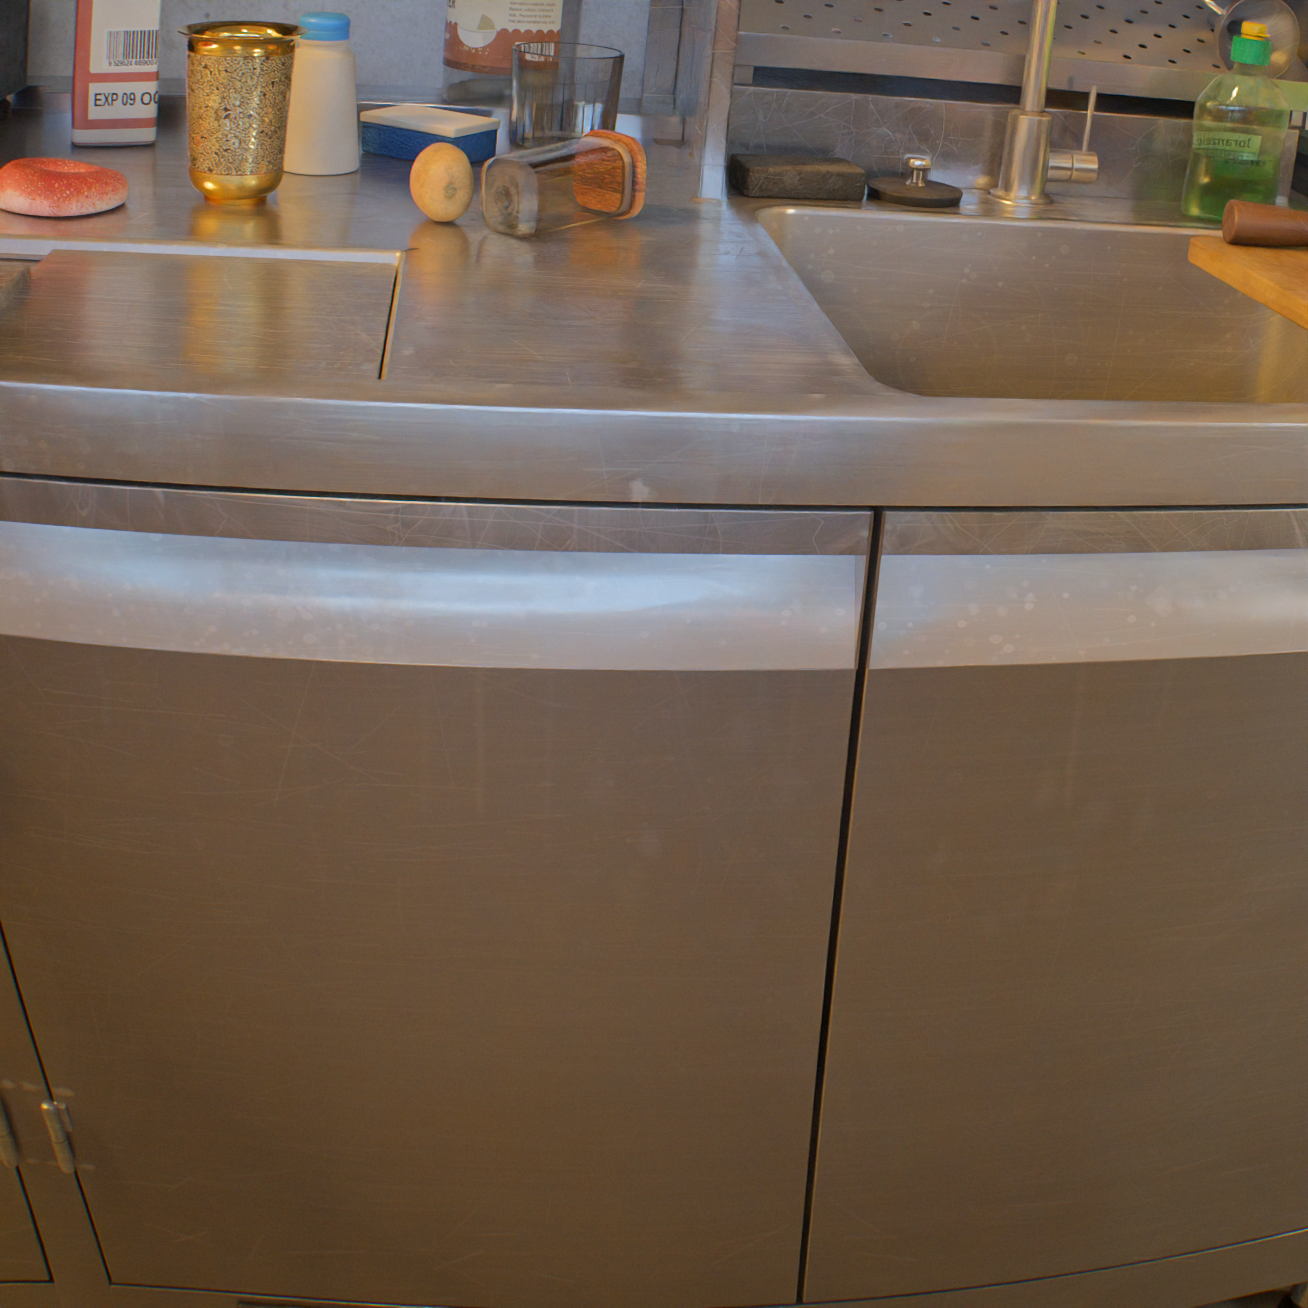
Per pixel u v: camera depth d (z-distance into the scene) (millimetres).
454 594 697
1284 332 1274
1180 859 832
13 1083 685
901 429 721
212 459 639
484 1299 805
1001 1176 871
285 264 892
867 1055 815
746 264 990
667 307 881
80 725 650
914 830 781
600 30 1424
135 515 635
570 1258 810
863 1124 830
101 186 917
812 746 752
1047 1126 867
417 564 693
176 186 1014
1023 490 745
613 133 1049
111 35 1084
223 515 647
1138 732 800
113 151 1096
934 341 1218
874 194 1221
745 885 764
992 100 1303
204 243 891
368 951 720
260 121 968
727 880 761
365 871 708
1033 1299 920
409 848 711
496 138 1203
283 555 675
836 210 1175
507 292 871
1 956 665
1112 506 767
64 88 1221
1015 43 1316
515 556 707
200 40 939
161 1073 707
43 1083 690
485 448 672
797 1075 808
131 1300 743
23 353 687
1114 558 789
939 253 1202
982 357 1232
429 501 672
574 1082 772
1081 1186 892
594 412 681
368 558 687
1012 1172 873
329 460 654
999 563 772
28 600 635
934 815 781
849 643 747
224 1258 750
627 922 753
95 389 617
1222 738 816
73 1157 700
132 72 1101
